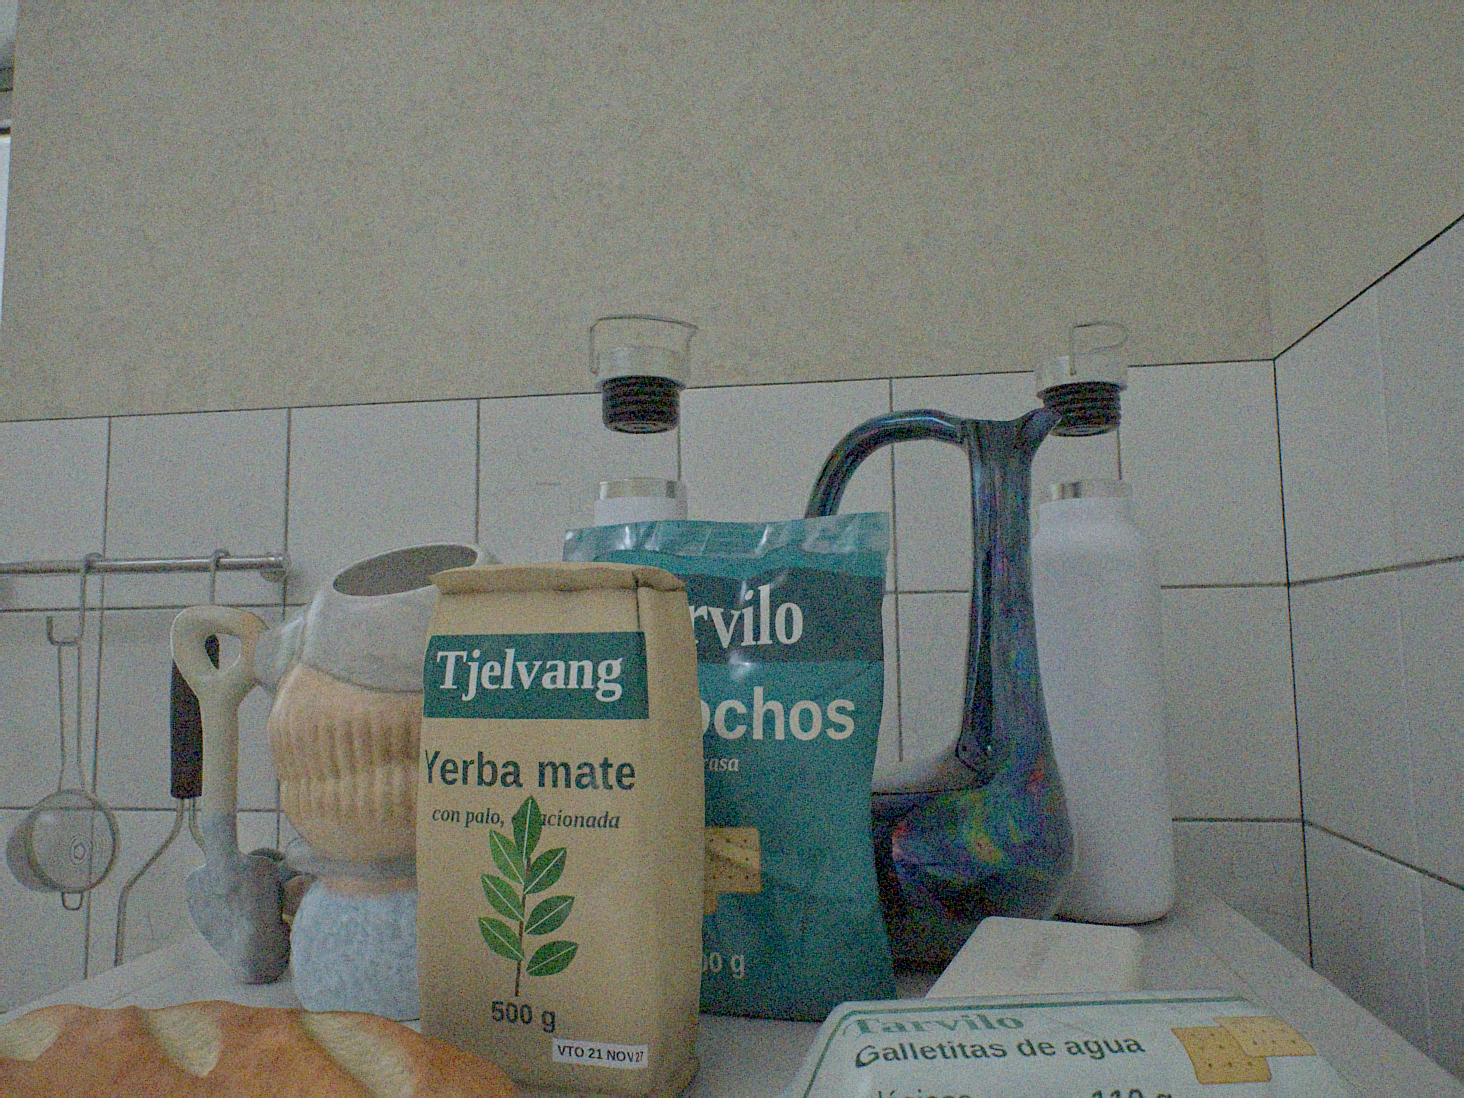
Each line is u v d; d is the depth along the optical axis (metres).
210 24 0.844
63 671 0.811
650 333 0.767
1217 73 0.725
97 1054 0.270
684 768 0.344
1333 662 0.619
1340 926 0.620
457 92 0.807
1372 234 0.555
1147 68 0.732
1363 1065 0.361
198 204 0.831
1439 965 0.507
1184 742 0.688
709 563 0.449
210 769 0.463
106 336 0.832
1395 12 0.524
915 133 0.752
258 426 0.806
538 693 0.335
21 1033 0.297
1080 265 0.726
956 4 0.756
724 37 0.779
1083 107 0.736
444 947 0.339
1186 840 0.683
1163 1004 0.268
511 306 0.784
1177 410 0.708
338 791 0.411
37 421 0.834
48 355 0.838
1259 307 0.706
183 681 0.706
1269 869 0.674
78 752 0.736
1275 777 0.678
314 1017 0.296
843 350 0.745
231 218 0.825
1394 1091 0.340
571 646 0.336
